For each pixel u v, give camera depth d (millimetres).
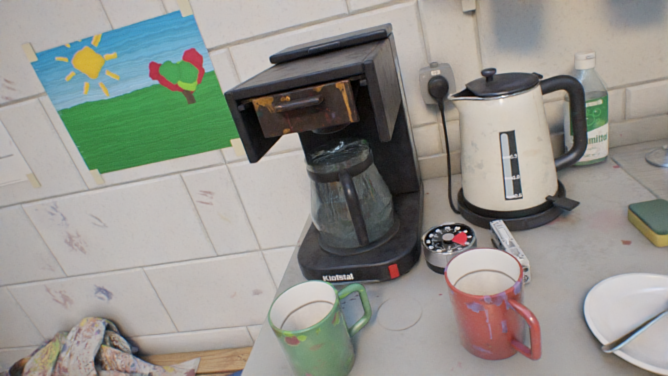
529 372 401
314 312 487
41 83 877
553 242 574
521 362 413
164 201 981
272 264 1031
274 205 954
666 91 762
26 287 1162
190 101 861
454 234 590
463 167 660
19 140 948
